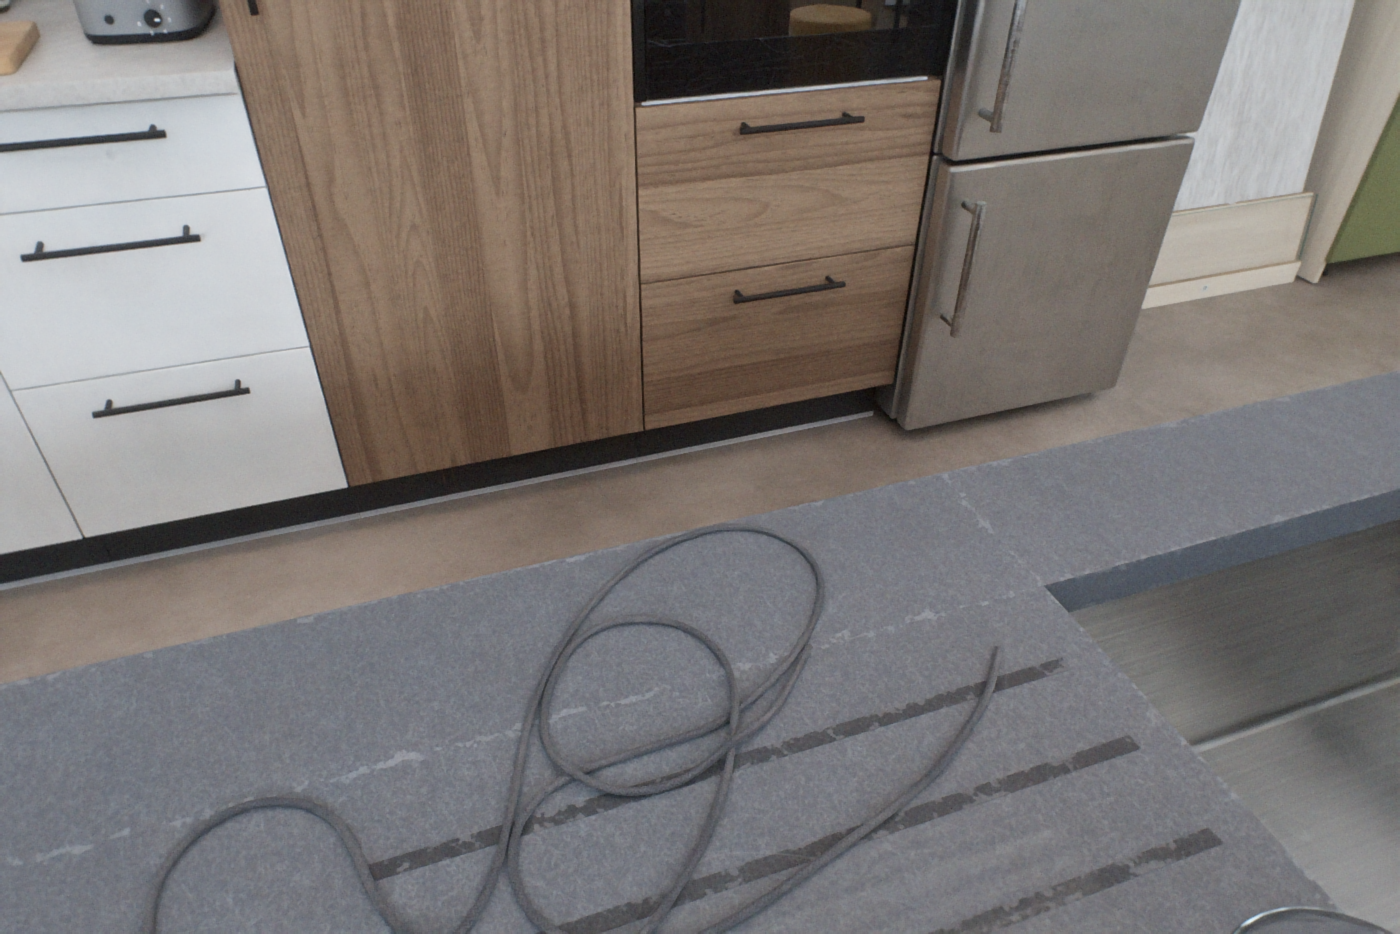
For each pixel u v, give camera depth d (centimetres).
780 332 196.6
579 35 149.5
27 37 140.0
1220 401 235.7
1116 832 39.7
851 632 48.6
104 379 155.2
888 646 47.8
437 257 162.4
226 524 186.2
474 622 48.8
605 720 44.0
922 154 183.5
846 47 165.7
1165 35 178.0
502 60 147.8
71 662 163.8
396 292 163.6
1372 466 60.7
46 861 38.0
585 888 37.4
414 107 147.4
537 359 180.7
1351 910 59.8
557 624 48.8
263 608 174.7
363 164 149.6
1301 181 279.1
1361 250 285.1
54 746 42.4
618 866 38.2
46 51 140.3
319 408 171.2
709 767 41.9
